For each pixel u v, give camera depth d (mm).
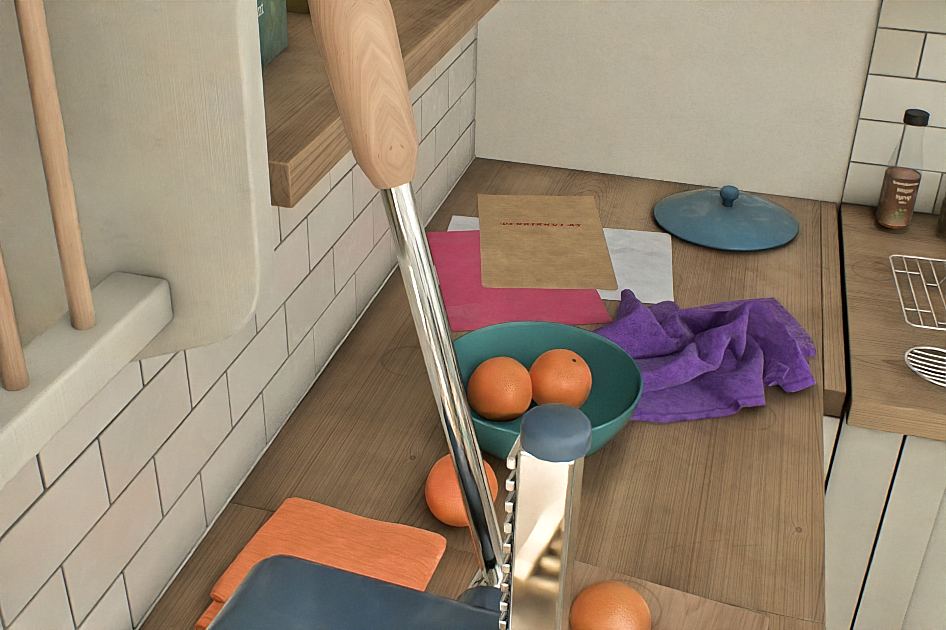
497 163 2028
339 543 1103
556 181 1961
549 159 2021
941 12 1715
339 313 1447
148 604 1040
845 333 1554
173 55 486
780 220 1790
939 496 1452
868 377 1427
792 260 1714
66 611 899
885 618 1572
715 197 1843
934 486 1447
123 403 938
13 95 519
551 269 1661
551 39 1912
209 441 1118
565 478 362
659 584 1091
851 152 1861
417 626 442
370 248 1532
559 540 375
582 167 2011
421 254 420
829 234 1798
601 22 1874
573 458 357
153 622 1031
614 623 983
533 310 1557
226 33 474
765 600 1074
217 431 1134
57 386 465
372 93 386
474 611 450
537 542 379
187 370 1050
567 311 1556
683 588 1087
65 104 514
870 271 1687
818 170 1897
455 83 1840
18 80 514
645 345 1427
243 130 495
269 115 704
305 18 905
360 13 374
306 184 665
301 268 1292
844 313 1603
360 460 1253
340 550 1095
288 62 801
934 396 1392
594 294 1597
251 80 490
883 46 1762
